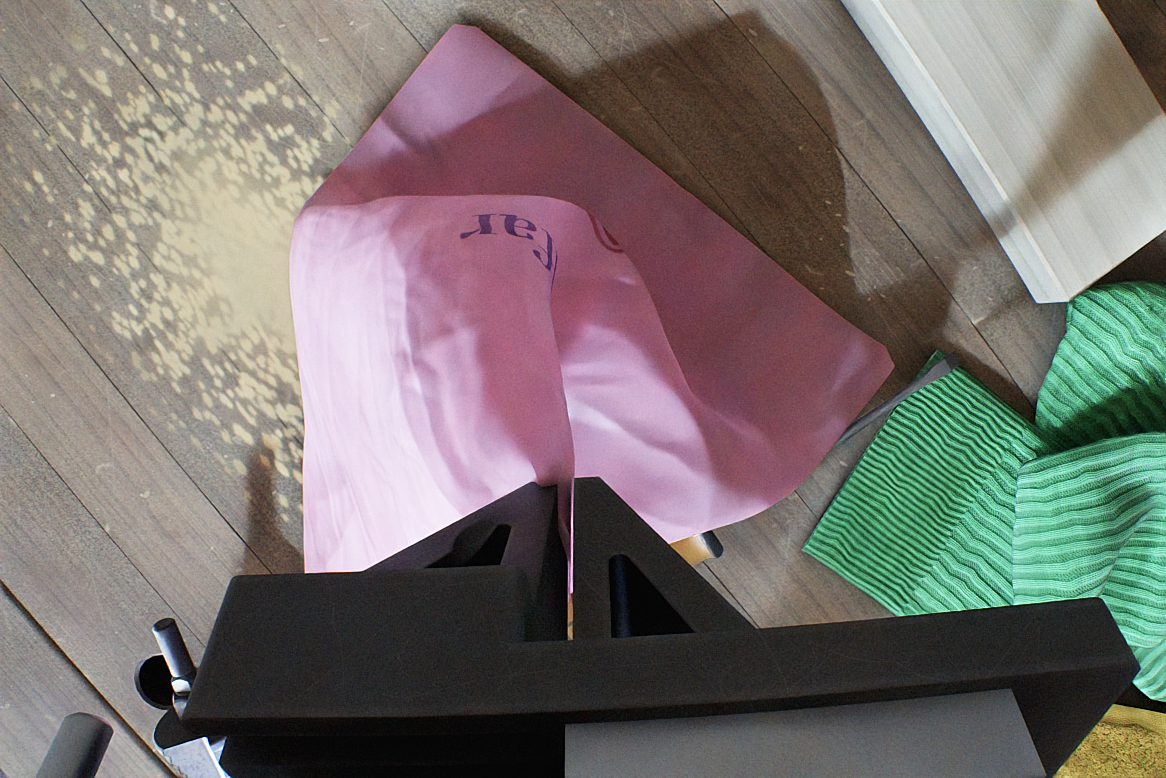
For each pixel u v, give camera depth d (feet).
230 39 0.813
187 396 0.848
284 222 0.830
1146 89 0.760
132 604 0.870
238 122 0.822
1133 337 0.793
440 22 0.813
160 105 0.819
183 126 0.822
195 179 0.827
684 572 0.349
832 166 0.828
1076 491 0.766
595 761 0.210
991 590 0.856
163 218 0.830
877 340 0.845
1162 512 0.808
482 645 0.232
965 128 0.764
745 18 0.814
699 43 0.816
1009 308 0.842
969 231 0.835
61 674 0.878
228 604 0.249
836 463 0.857
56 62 0.814
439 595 0.247
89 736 0.233
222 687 0.225
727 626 0.325
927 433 0.840
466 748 0.241
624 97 0.821
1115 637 0.214
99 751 0.234
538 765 0.238
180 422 0.851
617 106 0.822
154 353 0.844
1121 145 0.765
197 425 0.851
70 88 0.817
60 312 0.839
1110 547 0.760
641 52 0.817
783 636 0.226
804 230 0.834
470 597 0.246
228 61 0.815
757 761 0.206
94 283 0.835
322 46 0.815
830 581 0.869
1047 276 0.786
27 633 0.873
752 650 0.224
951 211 0.833
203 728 0.223
